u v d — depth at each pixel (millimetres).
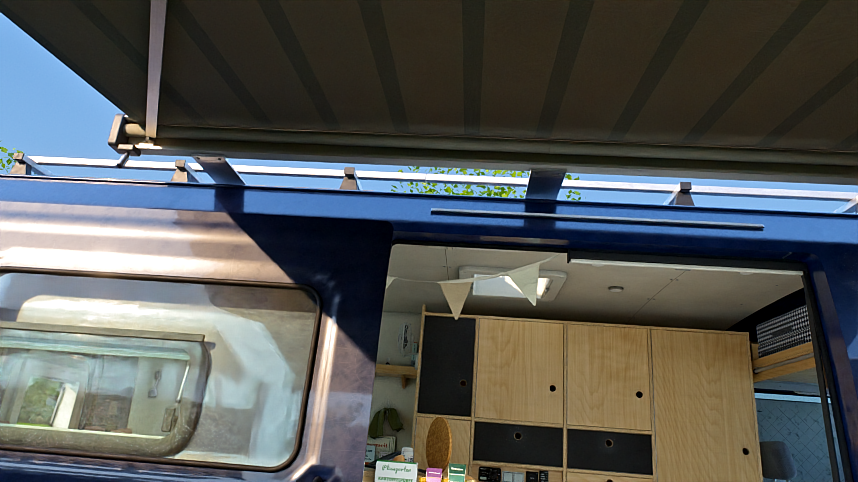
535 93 1763
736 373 3024
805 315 2683
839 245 2016
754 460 2888
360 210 2190
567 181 2430
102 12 1521
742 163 2040
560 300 3203
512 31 1470
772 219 2130
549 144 2053
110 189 2318
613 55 1538
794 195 2354
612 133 1990
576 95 1756
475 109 1892
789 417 3489
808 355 2530
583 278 2806
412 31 1496
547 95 1769
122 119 2171
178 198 2263
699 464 2896
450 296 2195
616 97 1749
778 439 3459
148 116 1988
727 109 1772
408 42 1545
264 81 1808
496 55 1579
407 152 2129
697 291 2867
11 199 2266
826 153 1983
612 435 2963
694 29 1405
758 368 3027
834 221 2118
